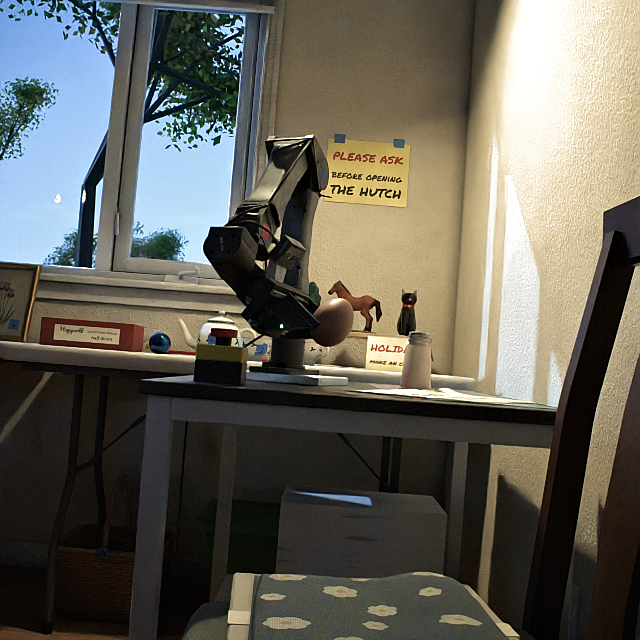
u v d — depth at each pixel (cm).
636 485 70.8
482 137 233.1
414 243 257.1
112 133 265.9
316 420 101.0
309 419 101.1
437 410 100.0
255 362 191.7
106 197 264.7
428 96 259.8
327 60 259.9
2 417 251.8
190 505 251.4
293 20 260.4
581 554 126.4
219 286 251.3
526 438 100.6
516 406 106.9
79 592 204.1
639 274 112.5
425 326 255.8
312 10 260.7
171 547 227.8
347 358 254.8
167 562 222.1
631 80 120.3
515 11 201.5
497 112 215.0
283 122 258.5
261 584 78.5
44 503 250.6
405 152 258.5
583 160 140.6
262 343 197.9
